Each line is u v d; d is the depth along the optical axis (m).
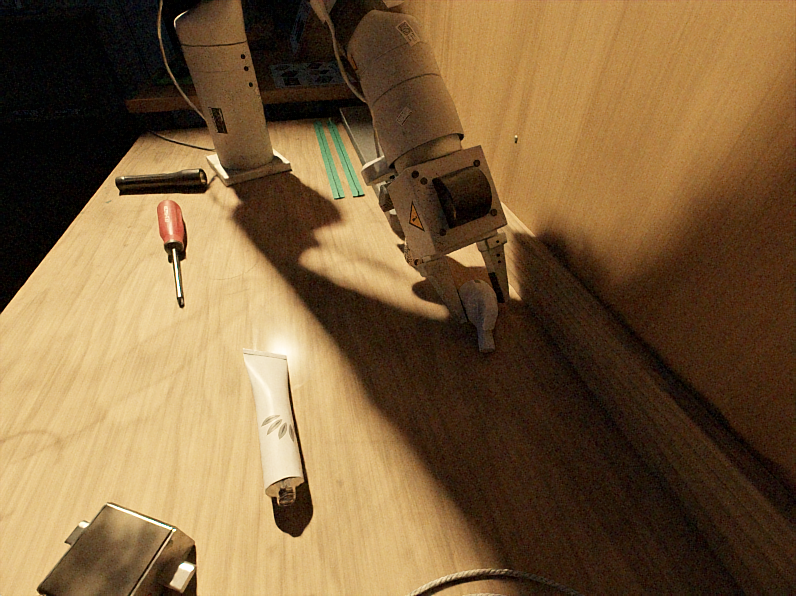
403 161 0.317
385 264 0.434
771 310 0.184
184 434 0.276
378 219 0.512
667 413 0.234
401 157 0.317
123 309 0.377
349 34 0.298
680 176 0.218
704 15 0.191
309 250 0.456
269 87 0.917
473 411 0.290
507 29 0.359
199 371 0.319
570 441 0.271
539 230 0.364
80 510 0.237
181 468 0.257
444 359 0.328
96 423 0.283
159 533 0.202
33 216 2.216
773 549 0.186
